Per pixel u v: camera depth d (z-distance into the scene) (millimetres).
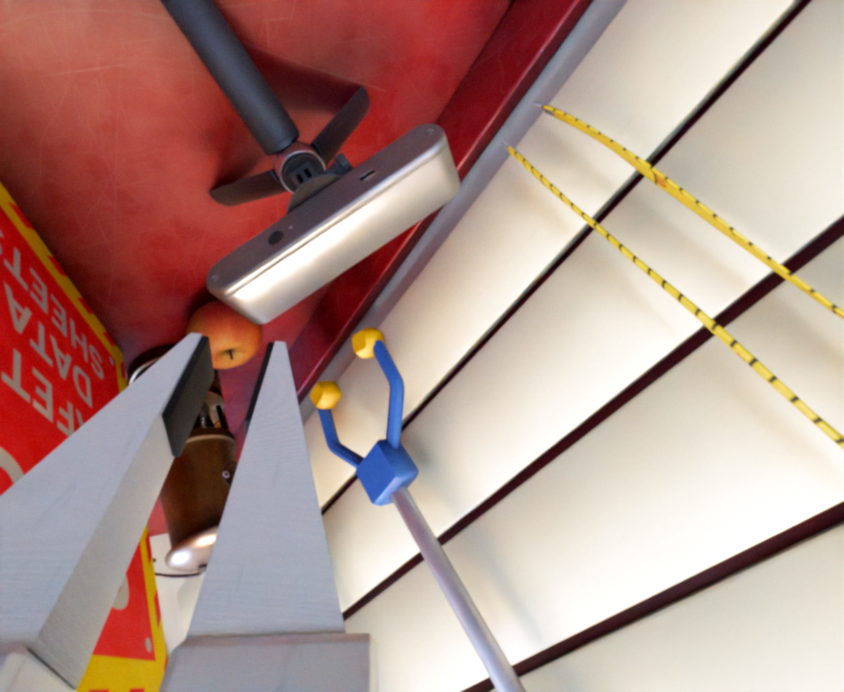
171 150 314
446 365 358
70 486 83
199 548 345
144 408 101
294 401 112
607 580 260
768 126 224
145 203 333
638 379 264
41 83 255
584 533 271
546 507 289
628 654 249
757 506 215
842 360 198
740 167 231
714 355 232
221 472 388
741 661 214
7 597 67
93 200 315
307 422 489
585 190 288
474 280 345
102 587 82
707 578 235
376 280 437
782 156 219
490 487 320
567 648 282
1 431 191
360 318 468
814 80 213
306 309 503
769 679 207
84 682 189
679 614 234
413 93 368
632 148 270
